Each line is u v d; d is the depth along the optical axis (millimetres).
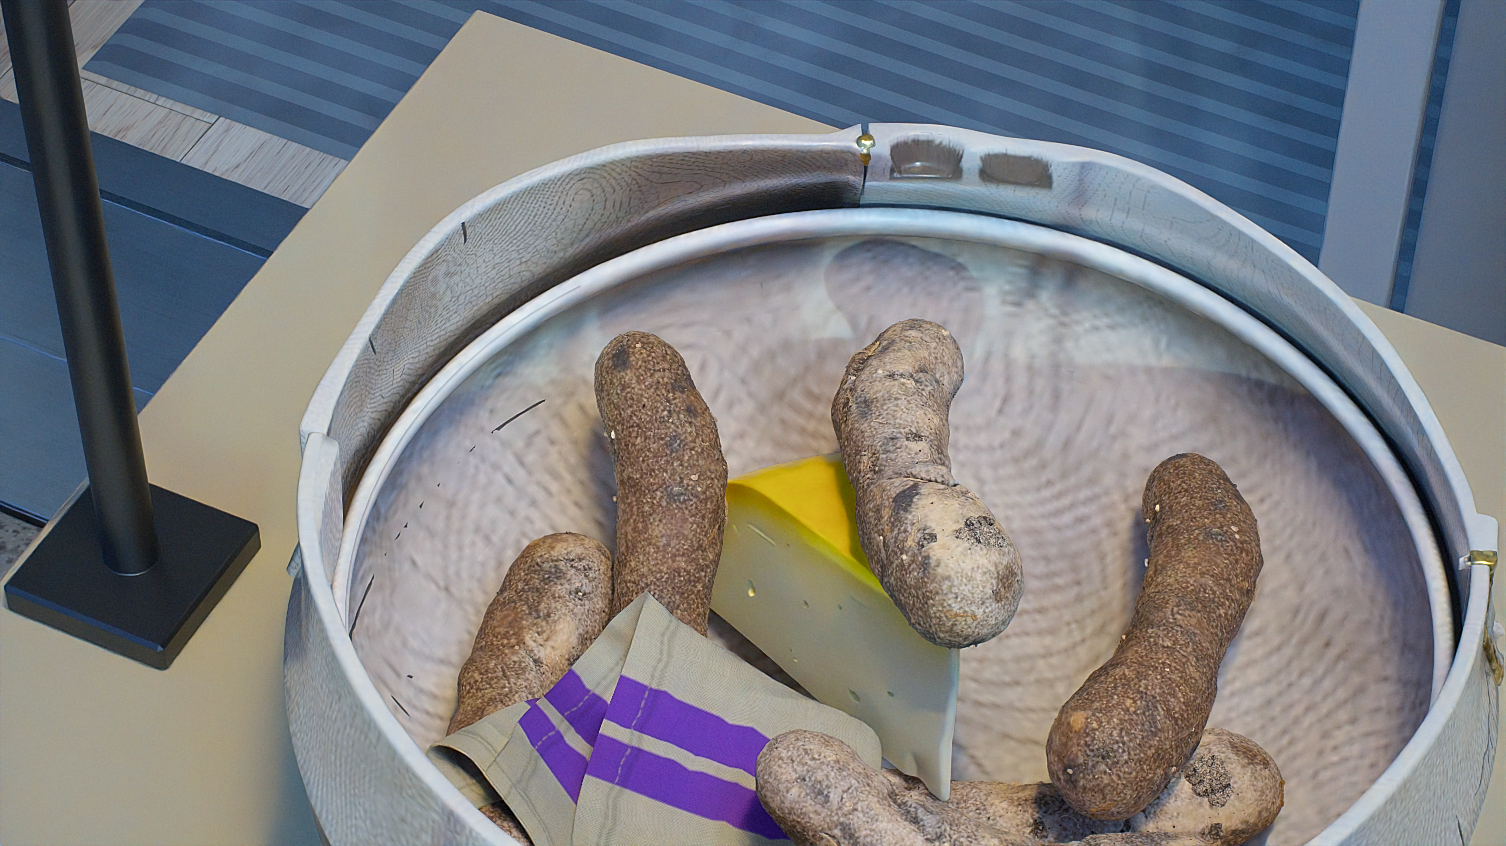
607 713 1060
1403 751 955
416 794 959
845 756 1026
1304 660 1120
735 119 1361
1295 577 1131
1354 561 1115
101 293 1105
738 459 1179
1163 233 1114
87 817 1141
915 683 1069
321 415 1025
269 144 2449
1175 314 1147
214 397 1264
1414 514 1059
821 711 1084
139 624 1179
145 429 1253
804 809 1019
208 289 2350
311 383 1268
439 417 1121
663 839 1061
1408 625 1090
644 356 1101
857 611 1077
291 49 2506
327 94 2475
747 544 1116
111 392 1134
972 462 1181
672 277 1157
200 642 1189
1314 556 1128
